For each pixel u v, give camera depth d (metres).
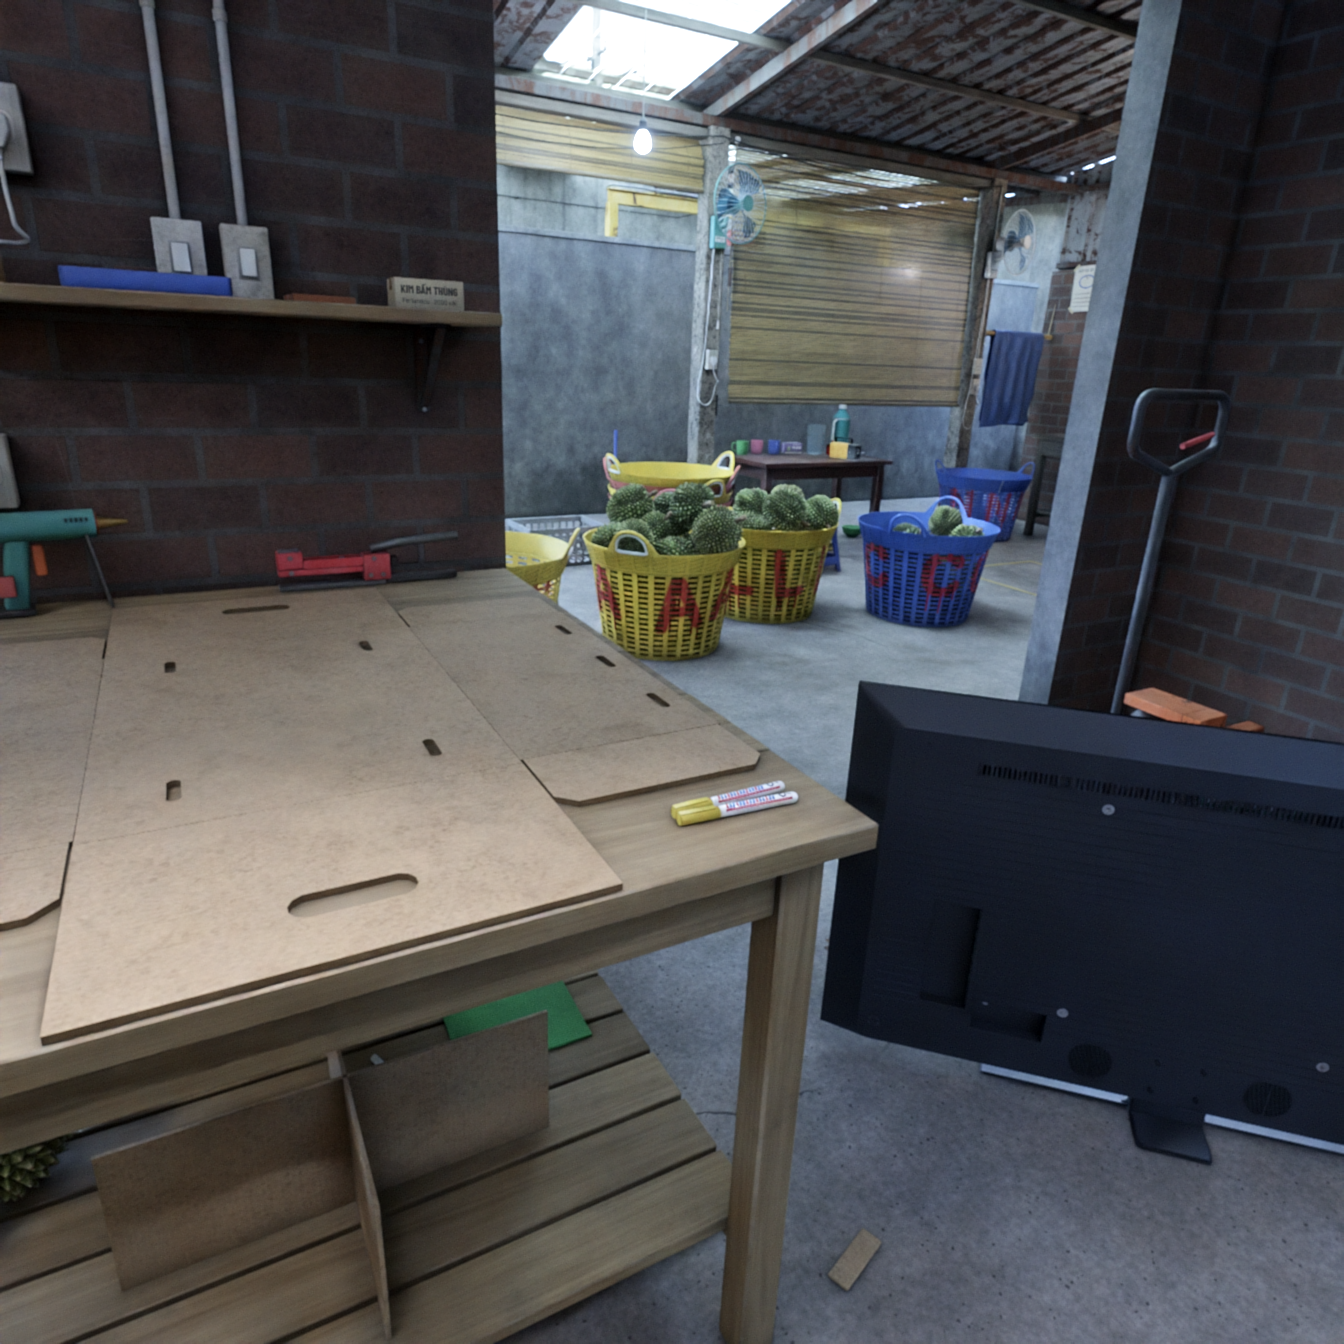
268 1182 1.070
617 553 3.613
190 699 1.123
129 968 0.645
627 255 6.628
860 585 5.240
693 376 5.878
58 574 1.538
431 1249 1.085
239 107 1.459
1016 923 1.524
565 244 6.387
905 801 1.511
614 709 1.149
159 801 0.876
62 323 1.435
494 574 1.836
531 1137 1.245
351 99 1.530
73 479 1.506
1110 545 2.906
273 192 1.517
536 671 1.272
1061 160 6.720
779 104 5.546
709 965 1.919
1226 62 2.492
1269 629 2.777
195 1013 0.621
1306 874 1.368
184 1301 1.015
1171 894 1.435
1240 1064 1.492
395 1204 1.140
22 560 1.420
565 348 6.619
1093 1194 1.424
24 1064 0.576
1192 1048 1.507
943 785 1.484
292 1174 1.083
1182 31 2.380
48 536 1.428
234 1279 1.052
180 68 1.408
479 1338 0.990
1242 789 1.356
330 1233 1.100
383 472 1.744
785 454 6.152
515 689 1.202
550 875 0.781
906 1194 1.410
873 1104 1.578
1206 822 1.385
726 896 0.901
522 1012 1.473
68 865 0.777
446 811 0.881
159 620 1.424
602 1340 1.183
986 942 1.551
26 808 0.853
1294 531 2.679
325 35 1.485
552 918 0.745
